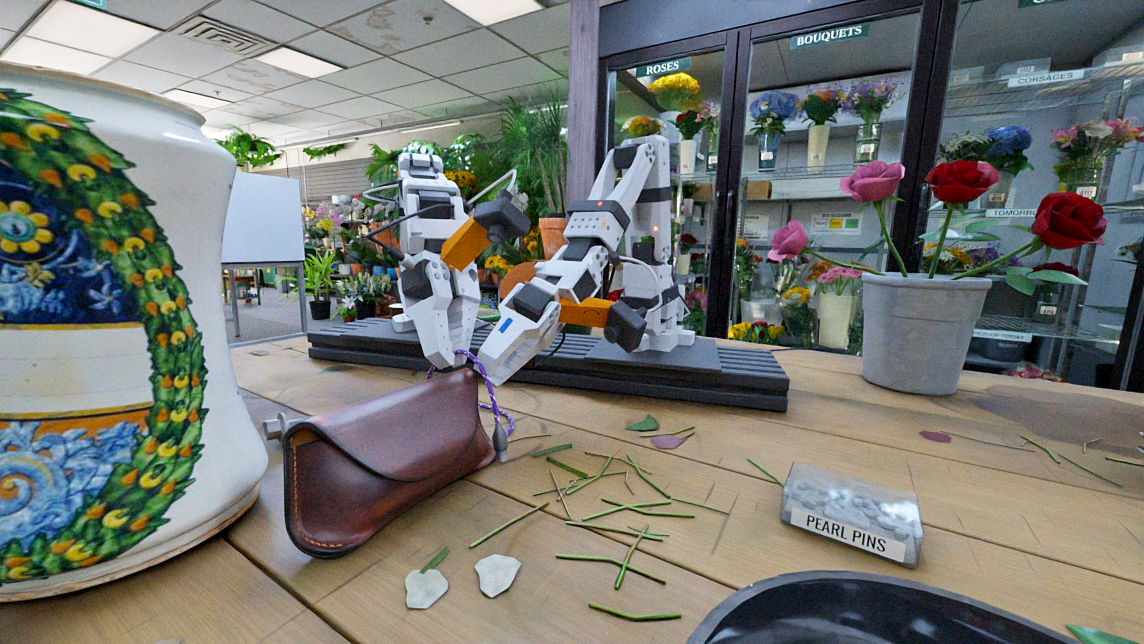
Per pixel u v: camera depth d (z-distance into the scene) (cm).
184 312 24.7
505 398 51.2
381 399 29.4
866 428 45.0
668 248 52.5
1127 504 32.5
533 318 38.9
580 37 252.9
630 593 23.2
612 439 41.2
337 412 27.0
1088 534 28.9
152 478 23.2
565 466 35.6
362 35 364.0
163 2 318.6
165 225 23.0
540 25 340.3
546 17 327.8
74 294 20.9
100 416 21.9
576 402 50.4
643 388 52.3
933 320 52.9
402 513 29.5
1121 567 26.0
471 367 58.2
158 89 514.6
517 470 35.3
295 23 345.9
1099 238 40.9
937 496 33.0
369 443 26.9
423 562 25.1
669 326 59.2
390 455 27.5
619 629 21.1
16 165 18.7
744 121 211.5
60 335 20.9
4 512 20.5
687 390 50.9
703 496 32.3
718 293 228.4
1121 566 26.0
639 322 38.9
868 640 16.5
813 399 53.1
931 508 31.4
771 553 26.5
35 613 21.2
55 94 19.8
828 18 188.9
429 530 27.9
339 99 537.2
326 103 554.8
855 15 184.1
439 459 30.0
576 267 41.1
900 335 55.3
